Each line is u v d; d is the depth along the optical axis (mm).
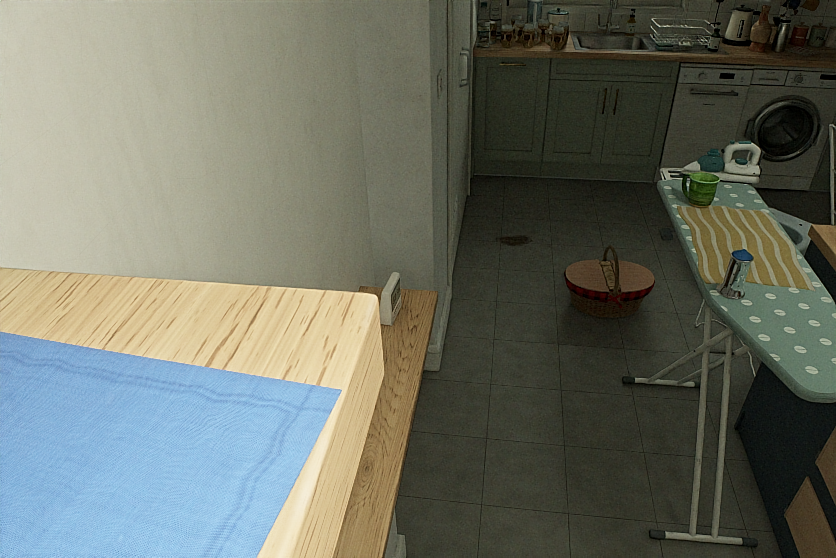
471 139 4058
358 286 1096
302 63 727
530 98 3840
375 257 2317
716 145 3799
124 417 157
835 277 1625
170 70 444
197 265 507
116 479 140
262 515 132
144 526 130
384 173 2101
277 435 151
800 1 3699
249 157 596
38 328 192
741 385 2457
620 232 3539
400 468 760
